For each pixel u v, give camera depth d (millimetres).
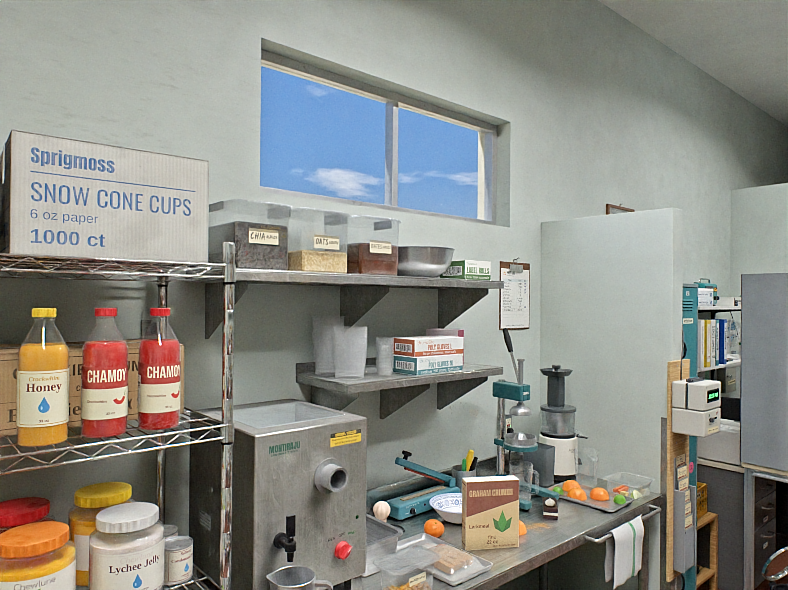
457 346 2076
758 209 4436
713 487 3466
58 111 1491
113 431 1165
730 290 4578
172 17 1683
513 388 2345
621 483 2561
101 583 1174
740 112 4722
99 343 1174
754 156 4944
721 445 3431
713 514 3392
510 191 2730
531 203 2840
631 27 3505
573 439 2585
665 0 3245
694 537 2421
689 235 4068
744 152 4785
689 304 2944
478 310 2580
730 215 4581
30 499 1317
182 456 1705
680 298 2453
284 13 1928
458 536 1965
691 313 2961
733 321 4179
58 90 1491
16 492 1433
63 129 1499
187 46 1713
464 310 2297
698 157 4168
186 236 1292
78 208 1159
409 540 1903
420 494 2200
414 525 2057
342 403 1858
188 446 1717
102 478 1562
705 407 2275
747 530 2904
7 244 1120
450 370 2051
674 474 2381
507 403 2718
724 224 4499
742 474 3349
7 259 1116
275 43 1915
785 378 2763
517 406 2350
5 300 1417
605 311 2626
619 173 3413
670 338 2406
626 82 3466
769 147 5203
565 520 2117
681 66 3975
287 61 2027
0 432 1159
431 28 2382
